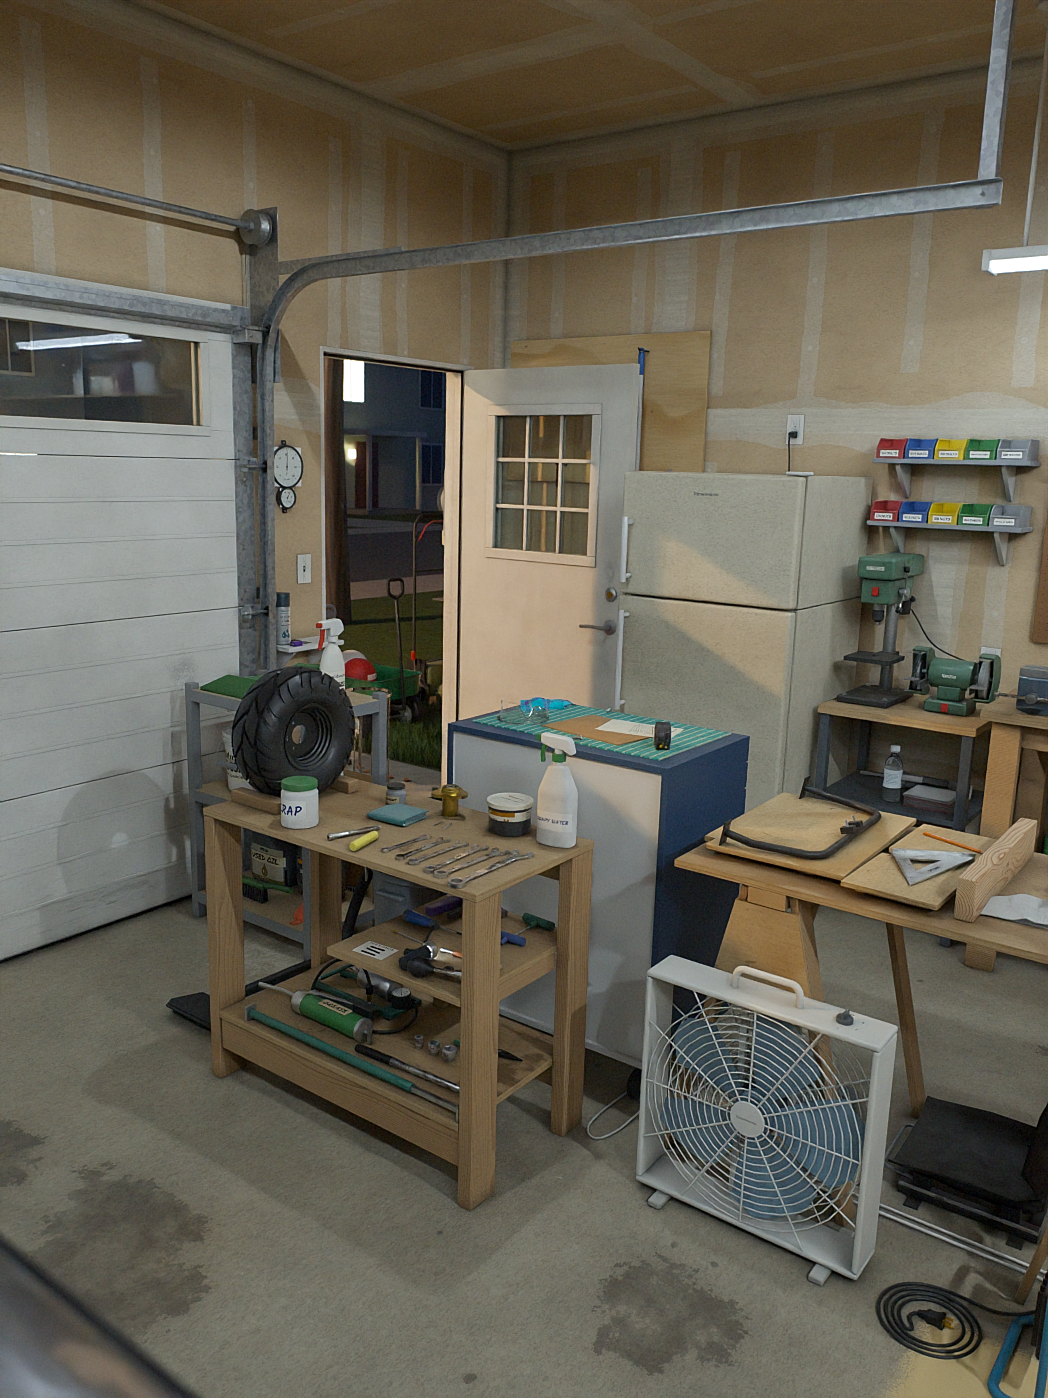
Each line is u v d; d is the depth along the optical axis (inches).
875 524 164.26
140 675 151.81
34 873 143.26
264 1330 83.32
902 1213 98.05
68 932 148.40
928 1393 79.15
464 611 207.30
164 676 154.96
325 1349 81.69
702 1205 97.08
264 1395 77.54
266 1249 91.87
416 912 109.05
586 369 182.83
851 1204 97.96
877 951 152.57
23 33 129.05
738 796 119.56
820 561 156.42
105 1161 102.74
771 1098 91.34
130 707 151.29
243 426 159.57
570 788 101.75
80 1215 95.36
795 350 174.45
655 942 109.44
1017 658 161.45
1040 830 160.25
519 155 199.47
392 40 148.89
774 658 152.90
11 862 140.50
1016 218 153.11
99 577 144.58
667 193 183.48
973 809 157.19
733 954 98.60
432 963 100.61
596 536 186.13
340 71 161.27
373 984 116.34
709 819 114.56
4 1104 111.29
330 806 113.23
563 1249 92.81
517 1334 83.59
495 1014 95.87
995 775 142.88
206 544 157.42
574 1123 109.82
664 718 164.84
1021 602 160.00
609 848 111.68
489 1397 77.87
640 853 109.52
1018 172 152.14
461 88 167.17
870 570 157.59
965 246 157.51
